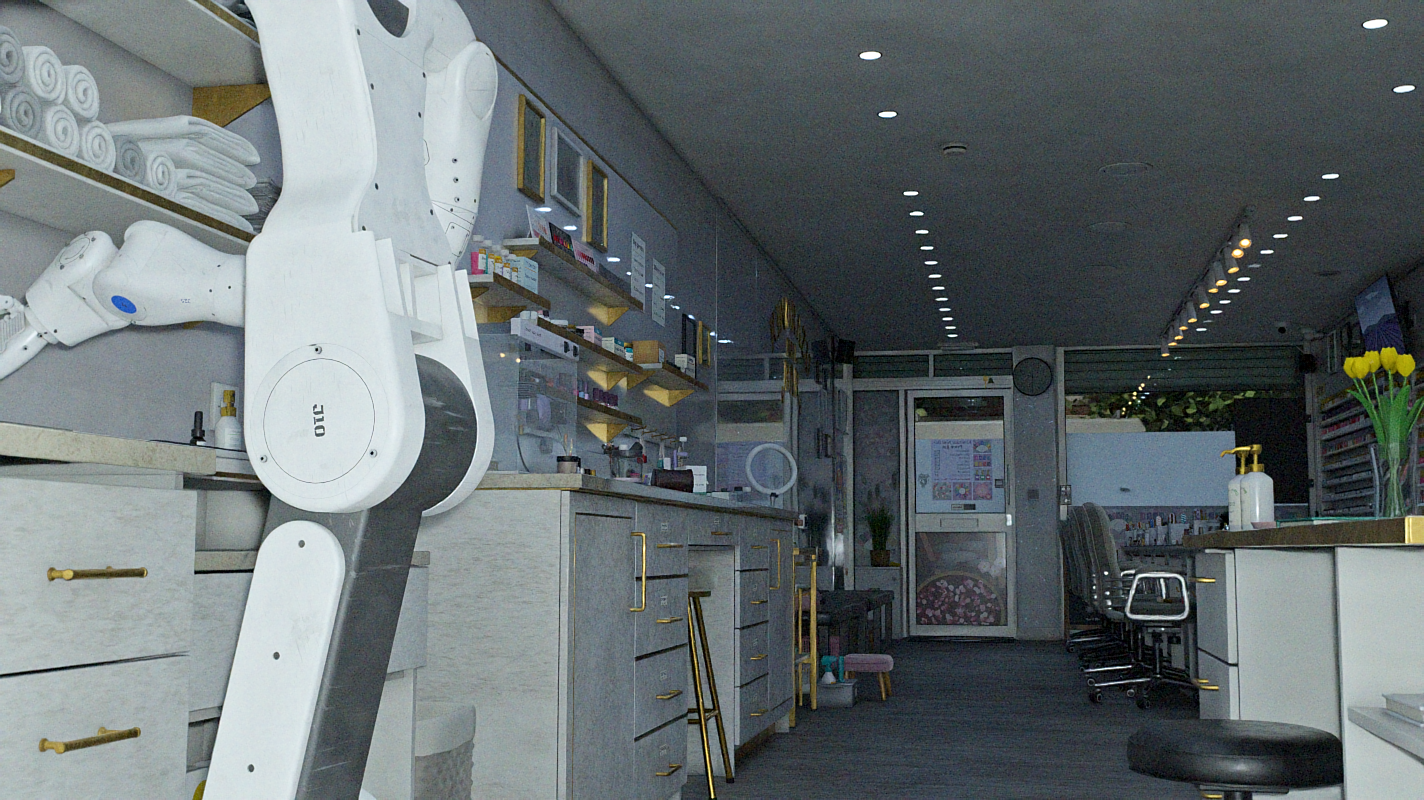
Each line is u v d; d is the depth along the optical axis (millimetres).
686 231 6722
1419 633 1928
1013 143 6404
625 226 5569
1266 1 4739
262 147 2914
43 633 1472
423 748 2645
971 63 5353
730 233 7737
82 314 1711
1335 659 2816
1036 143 6403
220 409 2724
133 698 1620
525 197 4424
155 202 2118
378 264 1288
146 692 1644
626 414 5110
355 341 1280
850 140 6366
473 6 4083
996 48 5192
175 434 2594
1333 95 5714
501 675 3078
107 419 2400
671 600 3987
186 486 2479
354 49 1348
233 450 2292
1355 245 8514
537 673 3063
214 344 2726
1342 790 2790
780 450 6534
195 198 2313
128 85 2473
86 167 1961
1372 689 1932
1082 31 5019
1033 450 12595
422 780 2647
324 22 1347
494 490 3122
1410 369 3105
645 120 5998
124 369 2448
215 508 2619
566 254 4452
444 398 1352
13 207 2111
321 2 1343
